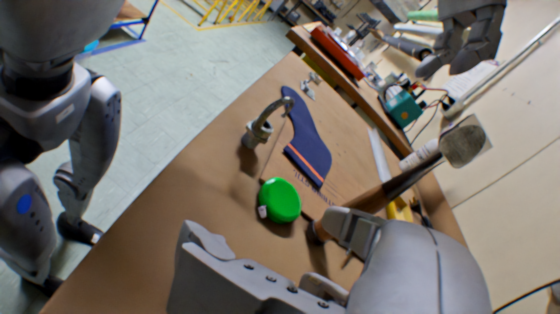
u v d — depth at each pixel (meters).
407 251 0.058
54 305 0.088
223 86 2.031
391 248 0.062
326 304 0.062
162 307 0.126
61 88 0.228
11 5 0.098
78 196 0.528
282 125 0.371
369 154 0.610
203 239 0.088
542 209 0.410
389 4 2.326
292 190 0.256
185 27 2.251
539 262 0.356
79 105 0.272
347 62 0.841
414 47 1.387
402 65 1.759
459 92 0.963
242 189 0.235
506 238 0.459
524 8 0.805
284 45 4.522
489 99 0.773
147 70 1.497
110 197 0.897
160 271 0.139
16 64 0.168
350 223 0.155
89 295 0.103
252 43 3.293
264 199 0.230
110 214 0.859
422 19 1.739
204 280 0.066
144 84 1.405
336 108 0.656
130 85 1.318
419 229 0.077
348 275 0.262
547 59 0.581
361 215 0.148
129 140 1.116
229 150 0.256
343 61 0.843
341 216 0.161
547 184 0.427
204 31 2.488
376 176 0.544
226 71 2.236
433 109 1.077
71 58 0.222
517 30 0.792
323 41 0.818
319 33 0.805
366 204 0.213
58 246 0.655
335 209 0.171
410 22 2.321
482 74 0.878
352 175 0.443
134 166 1.059
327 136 0.474
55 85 0.215
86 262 0.112
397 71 1.769
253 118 0.327
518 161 0.539
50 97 0.218
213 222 0.190
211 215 0.193
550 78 0.543
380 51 2.555
